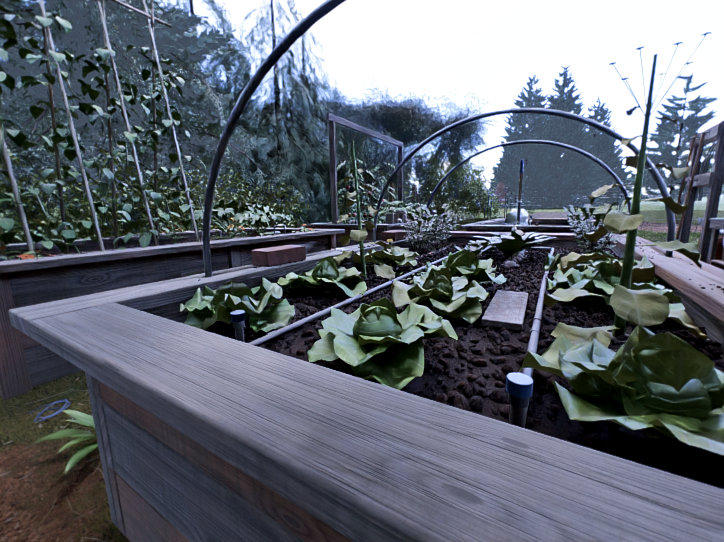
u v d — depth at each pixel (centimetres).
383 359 54.6
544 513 20.2
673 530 19.0
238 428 28.7
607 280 86.3
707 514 20.0
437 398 47.7
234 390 34.9
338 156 1230.7
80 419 108.9
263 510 43.9
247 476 44.7
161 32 716.4
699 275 86.9
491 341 68.7
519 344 67.7
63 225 174.3
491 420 29.2
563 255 181.3
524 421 40.6
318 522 38.0
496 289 110.7
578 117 126.4
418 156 1650.9
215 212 265.8
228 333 76.5
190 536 57.9
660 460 35.4
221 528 51.1
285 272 115.6
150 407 36.4
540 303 88.7
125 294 77.5
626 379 37.8
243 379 37.2
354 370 47.7
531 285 115.3
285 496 25.4
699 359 34.6
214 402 32.7
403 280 124.8
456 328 77.6
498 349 63.1
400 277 127.0
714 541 18.4
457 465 24.2
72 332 53.1
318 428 28.5
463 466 24.0
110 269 169.1
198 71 831.3
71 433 107.0
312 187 1191.6
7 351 136.4
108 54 194.3
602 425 42.7
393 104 1216.9
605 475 23.0
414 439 27.0
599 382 45.2
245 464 27.8
